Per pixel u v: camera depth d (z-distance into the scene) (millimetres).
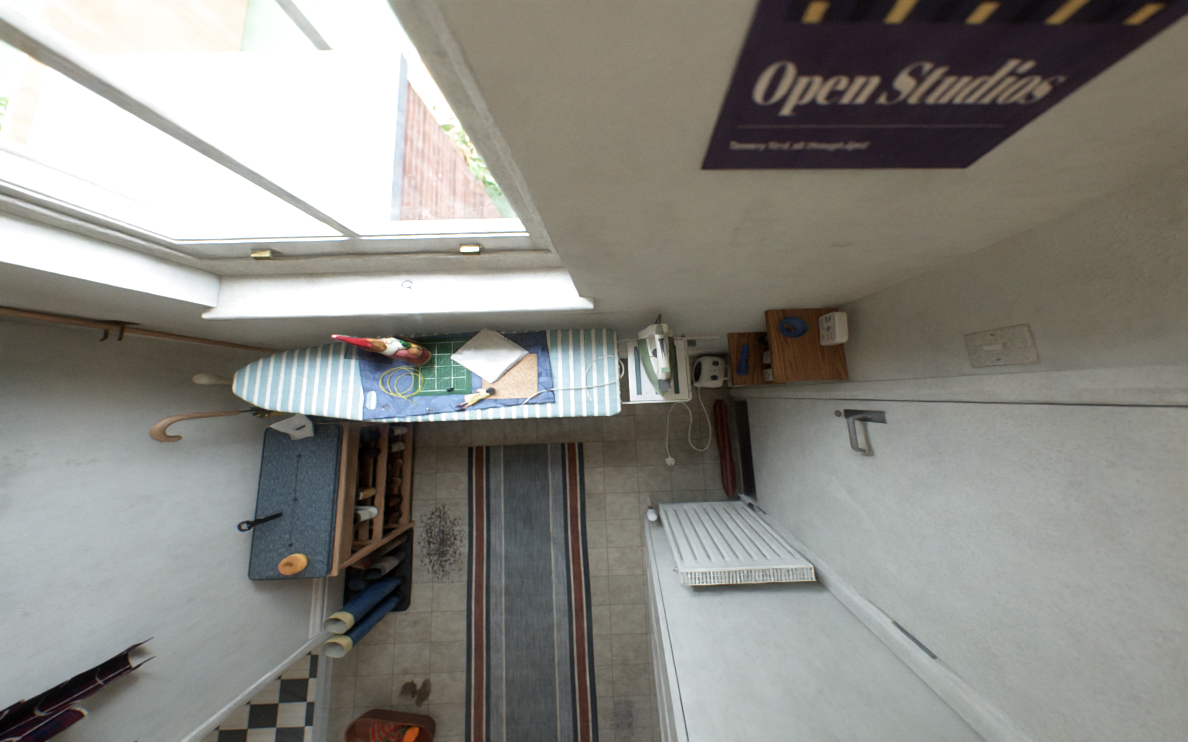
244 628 1202
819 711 616
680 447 1741
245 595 1210
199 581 1085
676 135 276
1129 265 374
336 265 687
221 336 1005
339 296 715
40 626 791
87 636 858
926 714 604
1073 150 309
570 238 450
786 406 1191
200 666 1076
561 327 1027
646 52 208
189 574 1061
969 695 573
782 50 208
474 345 898
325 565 1186
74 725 831
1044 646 471
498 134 359
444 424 1749
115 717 897
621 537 1668
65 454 839
